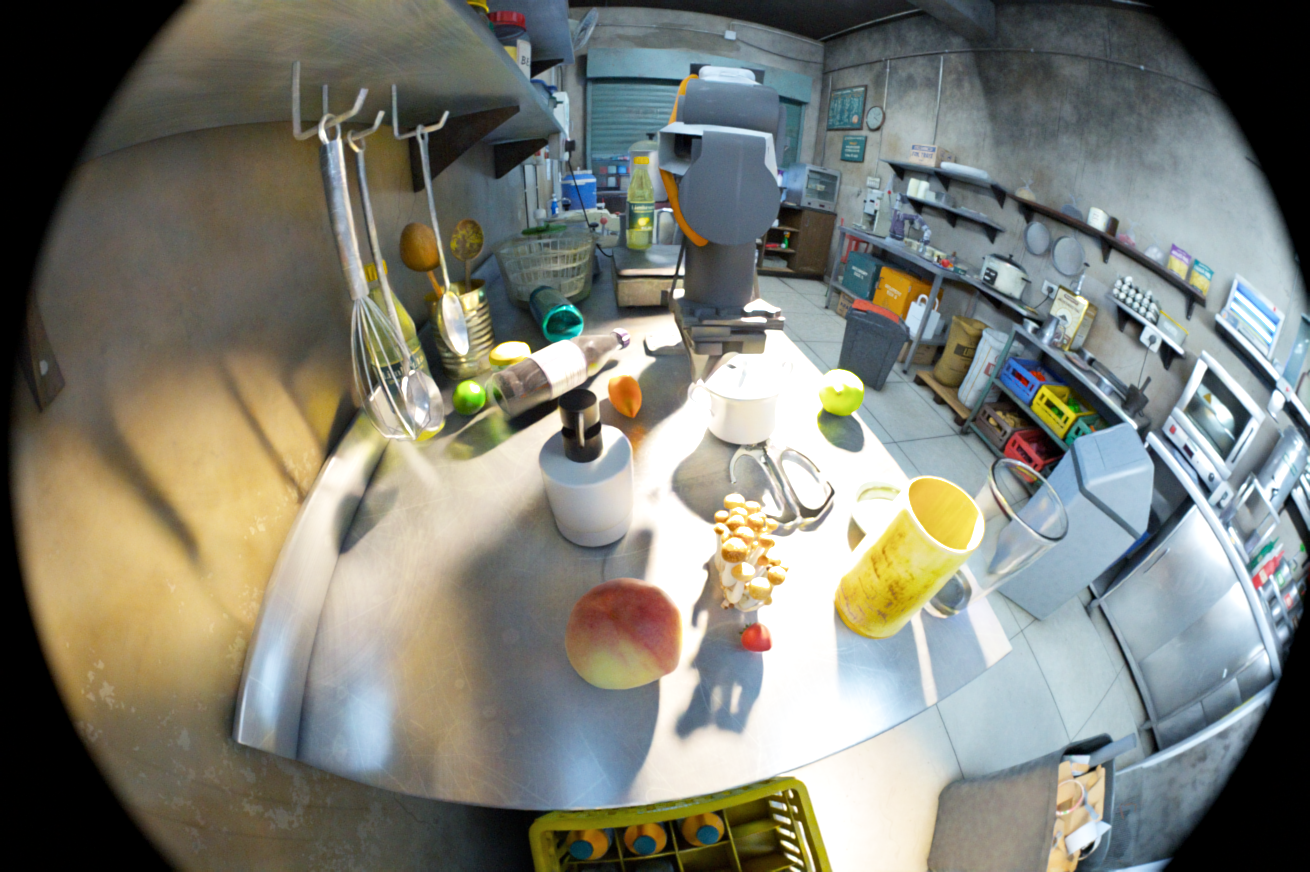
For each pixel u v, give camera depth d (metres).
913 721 0.775
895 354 1.987
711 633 0.274
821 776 0.693
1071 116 0.663
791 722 0.215
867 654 0.253
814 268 4.043
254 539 0.181
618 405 0.446
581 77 2.693
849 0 1.375
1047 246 1.299
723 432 0.434
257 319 0.189
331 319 0.308
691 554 0.333
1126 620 0.644
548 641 0.261
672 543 0.341
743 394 0.386
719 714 0.223
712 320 0.256
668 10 2.184
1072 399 1.337
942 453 1.755
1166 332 0.635
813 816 0.323
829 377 0.477
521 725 0.206
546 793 0.169
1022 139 1.136
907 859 0.417
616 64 2.539
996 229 1.696
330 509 0.286
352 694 0.189
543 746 0.196
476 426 0.458
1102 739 0.239
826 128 3.187
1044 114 0.849
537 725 0.208
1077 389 1.360
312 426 0.283
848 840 0.520
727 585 0.281
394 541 0.314
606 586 0.234
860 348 2.125
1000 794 0.352
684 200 0.178
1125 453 0.594
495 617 0.271
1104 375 1.040
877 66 2.023
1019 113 1.032
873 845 0.488
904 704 0.214
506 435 0.447
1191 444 0.446
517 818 0.503
